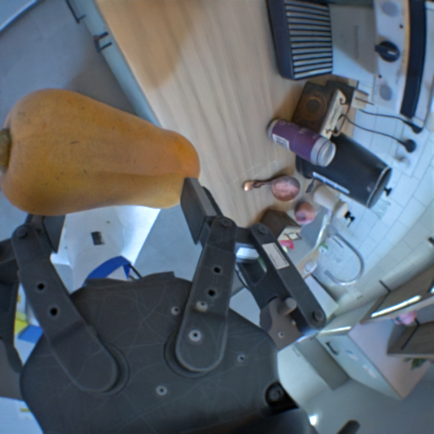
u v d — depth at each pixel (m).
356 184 0.348
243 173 0.395
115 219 0.434
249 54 0.232
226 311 0.051
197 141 0.295
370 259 0.840
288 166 0.462
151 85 0.203
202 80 0.232
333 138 0.377
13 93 0.434
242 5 0.167
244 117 0.309
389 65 0.113
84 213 0.367
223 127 0.302
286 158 0.439
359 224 0.805
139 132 0.074
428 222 0.412
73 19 0.391
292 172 0.488
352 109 0.462
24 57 0.360
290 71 0.241
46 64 0.469
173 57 0.191
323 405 1.486
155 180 0.093
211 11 0.162
